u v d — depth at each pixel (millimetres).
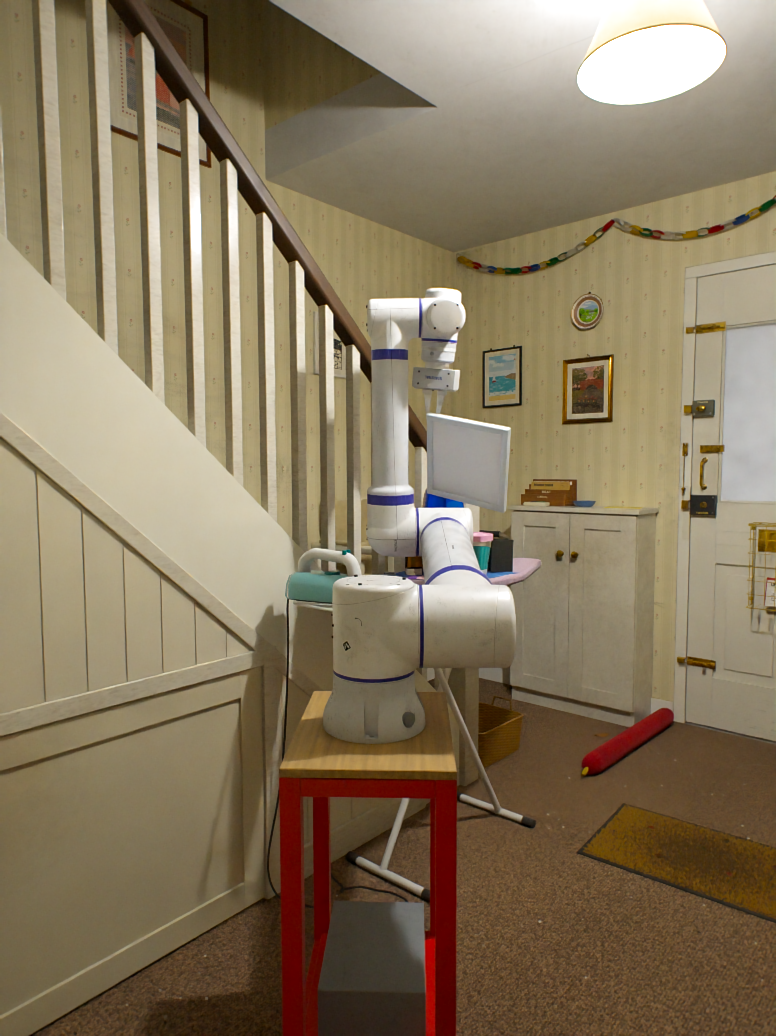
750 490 3079
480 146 2683
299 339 1977
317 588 1819
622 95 1738
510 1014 1555
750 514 3067
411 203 3254
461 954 1745
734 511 3108
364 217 3432
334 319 2088
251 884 1930
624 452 3413
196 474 1743
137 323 2577
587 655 3355
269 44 2919
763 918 1879
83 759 1565
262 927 1851
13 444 1409
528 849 2220
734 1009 1569
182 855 1769
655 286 3273
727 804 2513
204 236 2772
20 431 1418
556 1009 1569
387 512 1884
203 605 1762
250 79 2905
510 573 2218
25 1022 1490
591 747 3024
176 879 1759
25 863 1481
